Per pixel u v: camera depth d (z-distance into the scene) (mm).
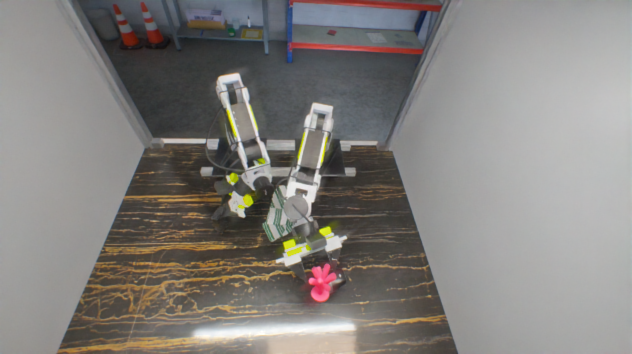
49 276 745
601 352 463
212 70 3177
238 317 859
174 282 907
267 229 1031
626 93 429
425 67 1007
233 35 3281
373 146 1377
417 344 853
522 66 617
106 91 982
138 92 2829
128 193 1100
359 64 3521
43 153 727
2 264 621
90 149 902
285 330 848
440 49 944
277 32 3648
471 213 787
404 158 1230
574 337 506
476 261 766
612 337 448
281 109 2846
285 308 886
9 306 637
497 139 690
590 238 480
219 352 799
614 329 445
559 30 534
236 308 874
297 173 745
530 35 597
